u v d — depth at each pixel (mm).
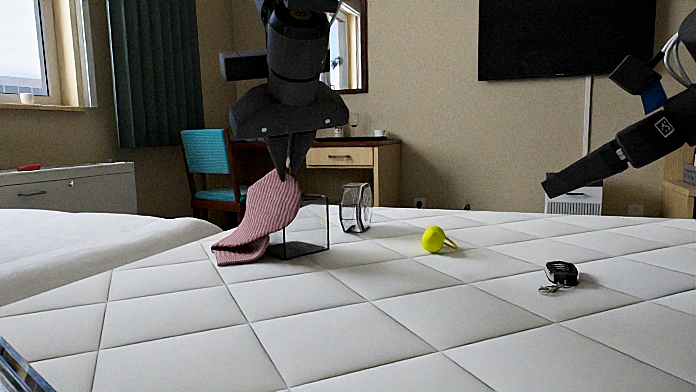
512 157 3084
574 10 2784
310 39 433
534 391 295
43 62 2440
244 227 647
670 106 462
